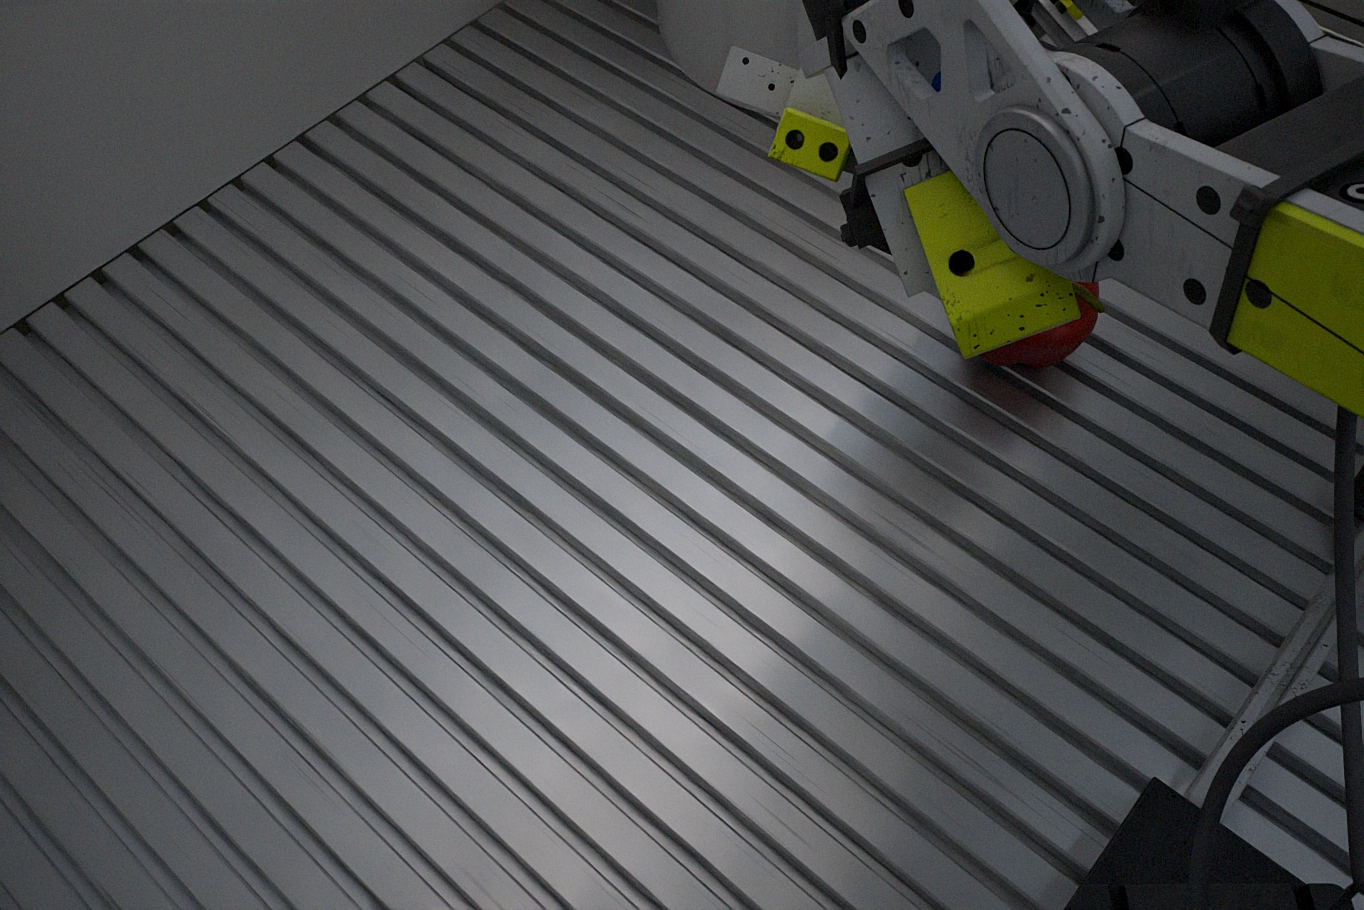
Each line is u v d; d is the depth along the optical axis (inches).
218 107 33.29
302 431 29.89
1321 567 27.37
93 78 29.96
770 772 25.16
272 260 33.86
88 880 23.85
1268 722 15.02
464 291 32.40
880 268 32.44
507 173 34.92
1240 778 23.54
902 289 32.00
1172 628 26.61
